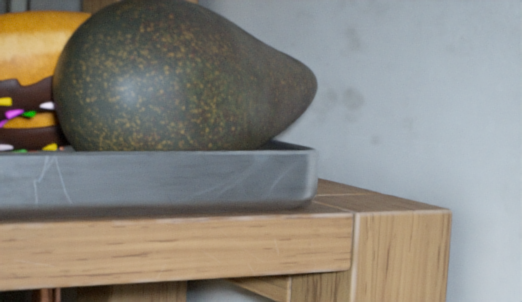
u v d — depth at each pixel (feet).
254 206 1.630
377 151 1.942
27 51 1.651
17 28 1.656
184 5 1.604
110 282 1.537
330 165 2.048
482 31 1.731
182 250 1.573
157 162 1.550
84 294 2.434
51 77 1.669
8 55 1.647
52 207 1.501
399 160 1.899
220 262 1.601
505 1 1.690
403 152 1.889
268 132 1.697
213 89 1.574
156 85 1.541
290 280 1.834
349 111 1.997
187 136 1.569
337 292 1.731
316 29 2.060
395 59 1.893
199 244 1.582
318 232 1.660
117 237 1.529
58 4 2.914
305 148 1.693
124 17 1.565
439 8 1.803
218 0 2.314
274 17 2.161
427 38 1.828
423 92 1.843
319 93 2.063
